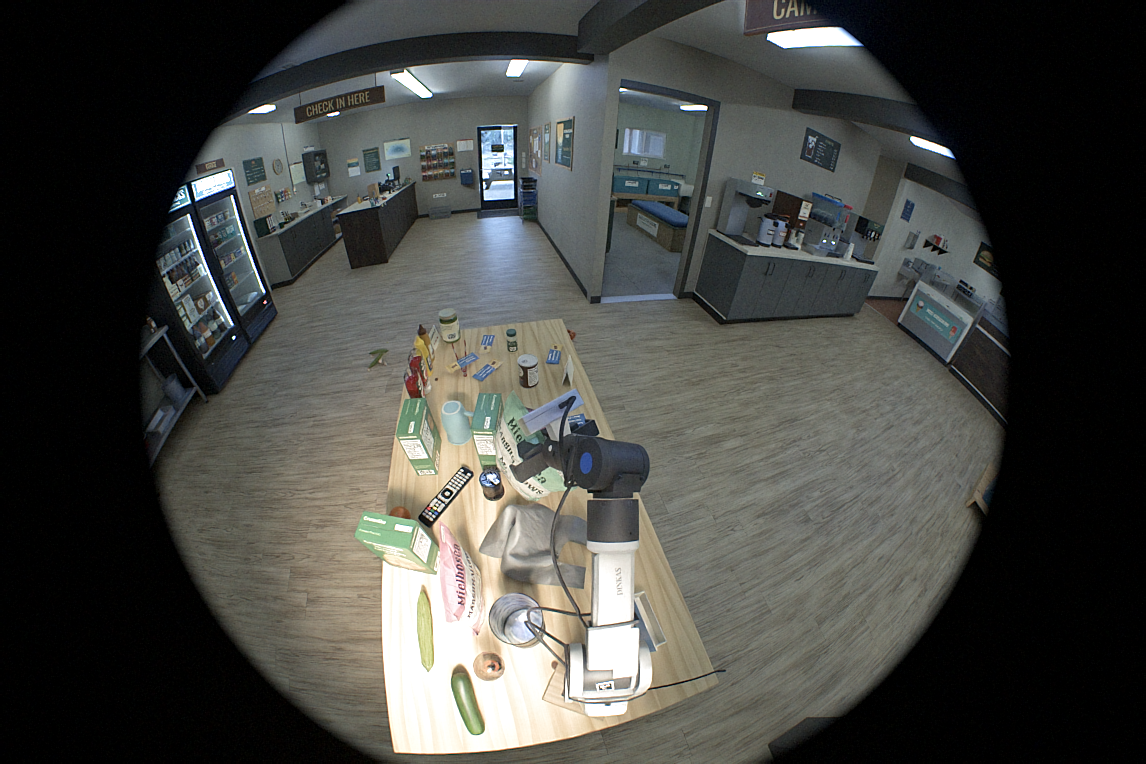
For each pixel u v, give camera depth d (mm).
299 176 4230
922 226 3881
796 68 1664
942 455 1878
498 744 392
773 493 1756
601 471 318
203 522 1164
